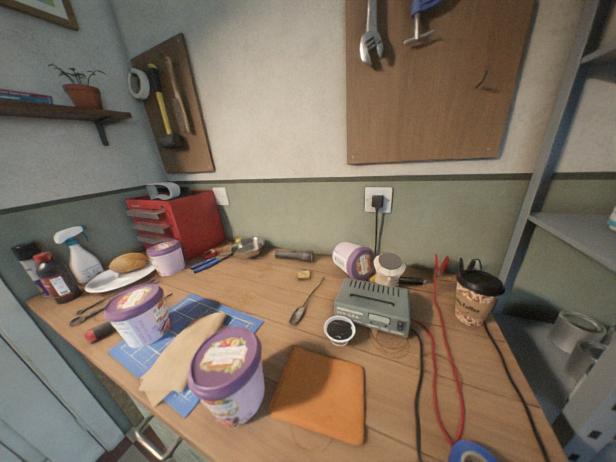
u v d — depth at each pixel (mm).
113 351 453
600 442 293
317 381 360
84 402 825
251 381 297
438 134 508
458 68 448
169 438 447
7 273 637
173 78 751
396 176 599
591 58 340
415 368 375
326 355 411
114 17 819
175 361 399
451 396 326
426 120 508
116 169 875
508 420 291
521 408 302
